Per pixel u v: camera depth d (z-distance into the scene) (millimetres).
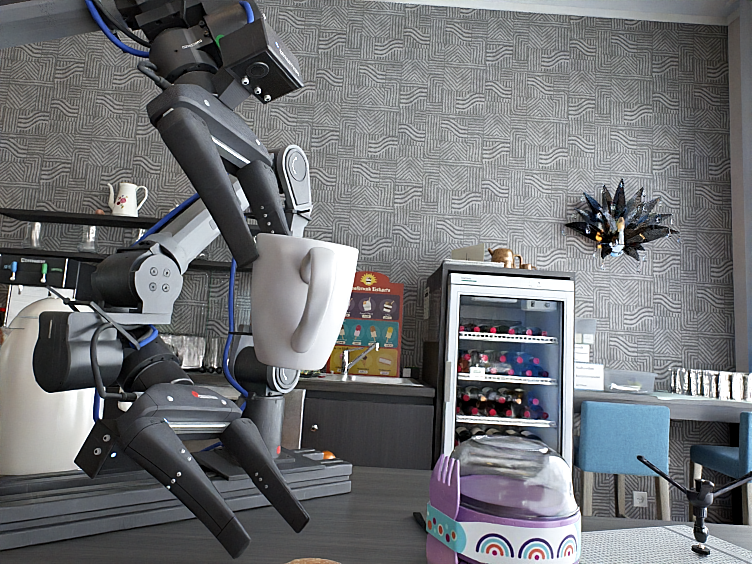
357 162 3100
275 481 495
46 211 2810
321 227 3045
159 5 479
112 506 536
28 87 3099
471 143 3135
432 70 3185
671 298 3052
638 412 2303
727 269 3083
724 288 3069
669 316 3039
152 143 3079
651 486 2917
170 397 460
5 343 677
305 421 2324
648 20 3262
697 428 2964
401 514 644
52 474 591
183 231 567
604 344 3008
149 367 499
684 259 3083
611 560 862
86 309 733
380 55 3187
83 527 518
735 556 918
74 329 456
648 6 3206
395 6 3230
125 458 499
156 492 563
